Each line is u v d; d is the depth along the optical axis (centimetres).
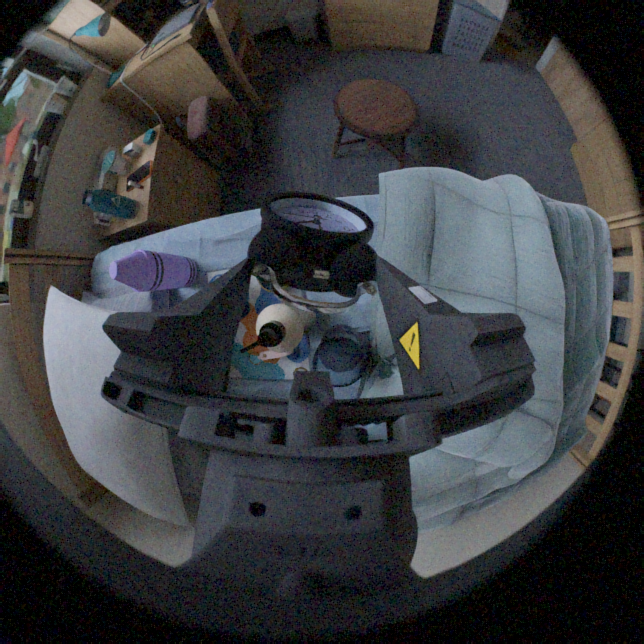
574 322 21.3
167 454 32.9
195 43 49.6
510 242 24.7
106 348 29.5
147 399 6.4
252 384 43.8
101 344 29.6
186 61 55.8
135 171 64.1
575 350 20.3
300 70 106.3
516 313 22.3
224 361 10.1
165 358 6.3
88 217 66.8
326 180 104.8
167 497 29.4
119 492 26.0
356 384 38.5
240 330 43.9
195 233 46.2
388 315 10.6
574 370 18.5
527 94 56.2
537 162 66.3
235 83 118.5
